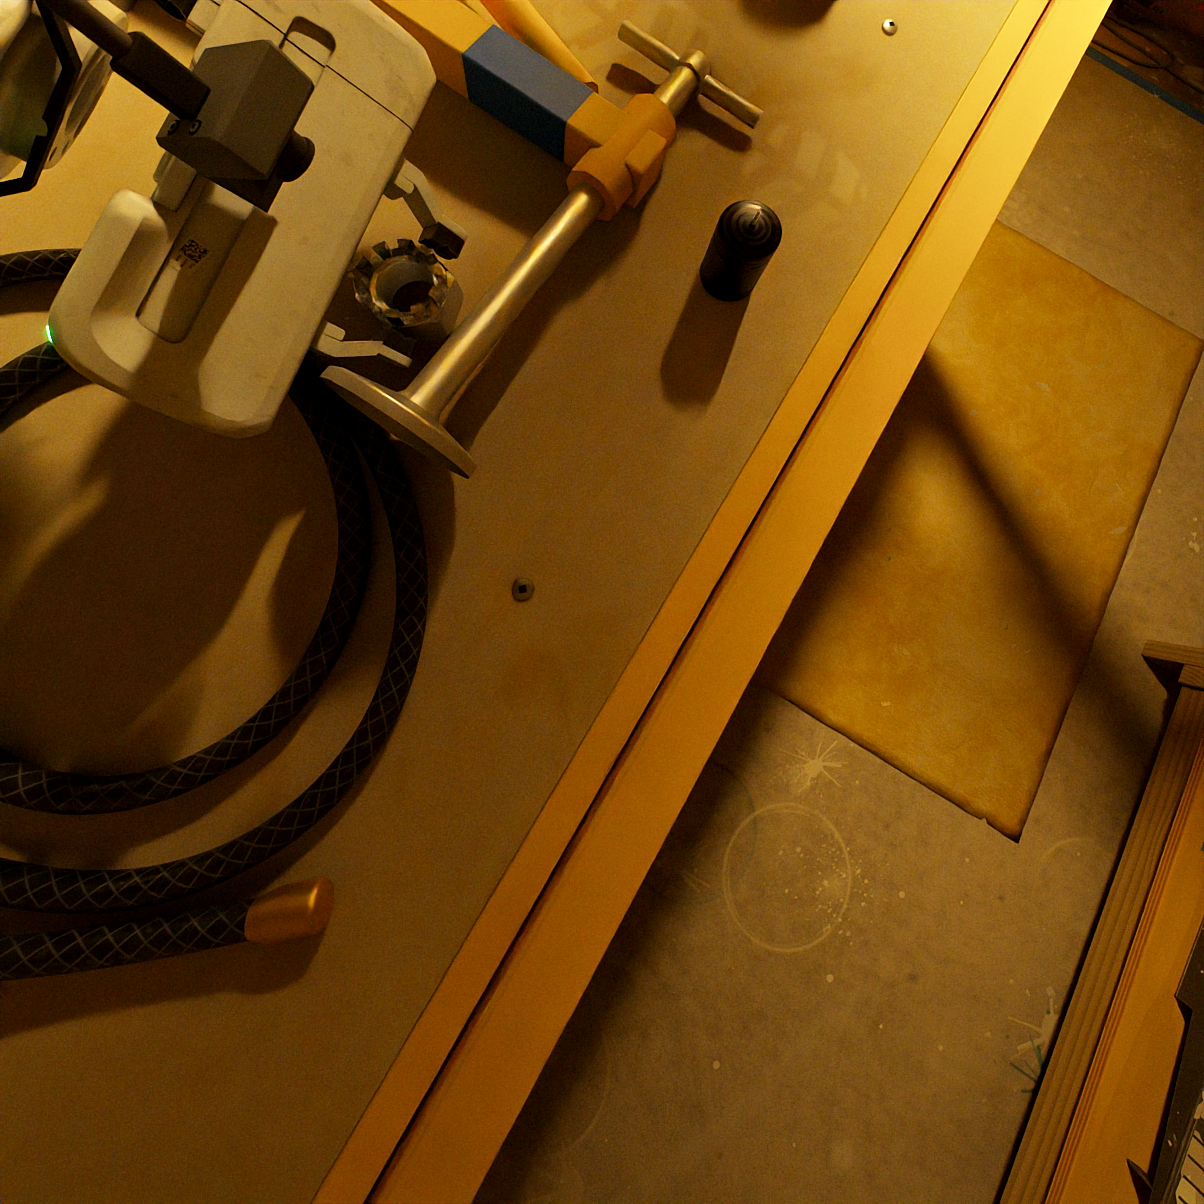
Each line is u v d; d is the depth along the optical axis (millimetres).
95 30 131
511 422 297
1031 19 383
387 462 274
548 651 277
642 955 917
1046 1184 791
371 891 251
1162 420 1195
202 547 272
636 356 311
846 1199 878
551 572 284
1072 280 1243
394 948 247
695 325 318
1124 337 1226
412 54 244
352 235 239
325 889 241
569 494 293
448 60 299
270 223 217
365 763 250
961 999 948
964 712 1039
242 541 274
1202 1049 748
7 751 248
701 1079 891
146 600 265
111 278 182
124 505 272
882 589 1068
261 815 252
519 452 295
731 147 343
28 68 160
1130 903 889
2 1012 231
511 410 299
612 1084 879
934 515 1107
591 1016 894
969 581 1087
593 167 287
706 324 319
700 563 291
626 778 268
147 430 280
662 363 312
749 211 277
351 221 238
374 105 237
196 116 153
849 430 313
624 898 258
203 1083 232
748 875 954
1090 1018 852
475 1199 836
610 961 911
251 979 240
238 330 215
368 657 269
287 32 214
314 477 283
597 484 295
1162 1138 767
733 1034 907
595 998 899
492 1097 239
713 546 294
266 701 261
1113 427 1182
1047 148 1308
